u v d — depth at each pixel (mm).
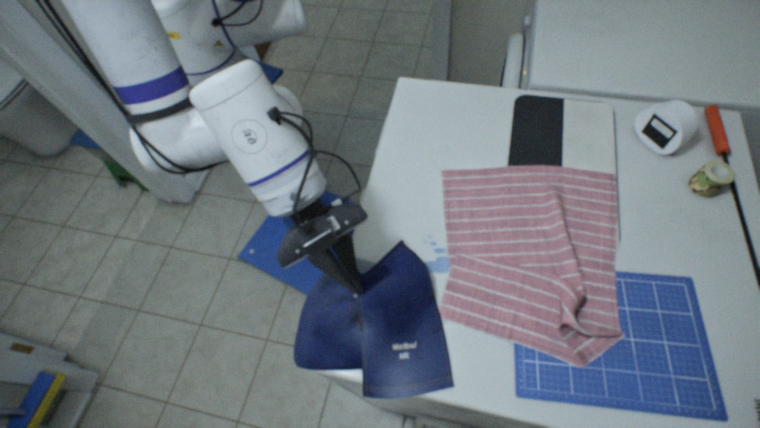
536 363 648
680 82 913
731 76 910
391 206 813
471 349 669
